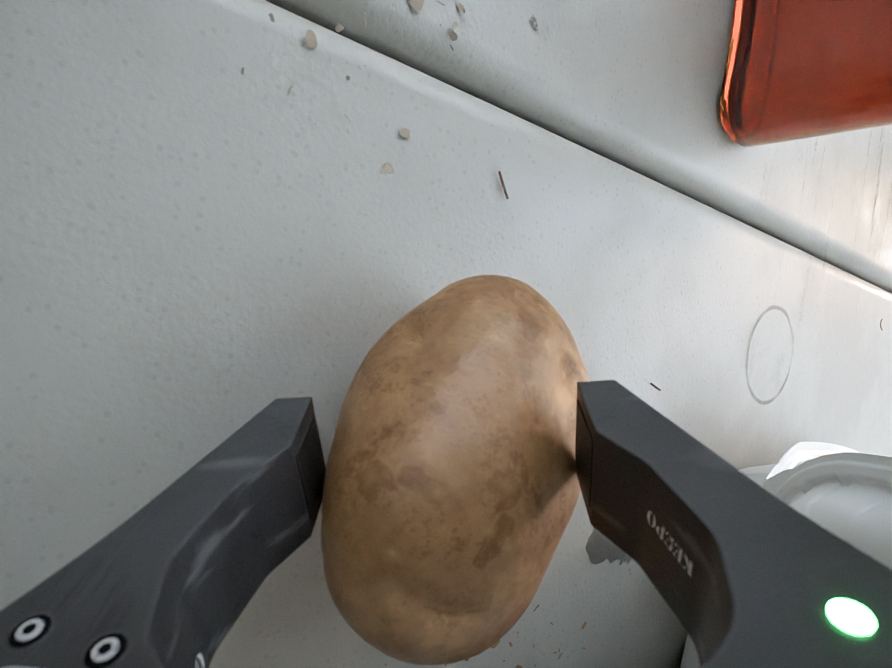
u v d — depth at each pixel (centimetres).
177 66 13.7
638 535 11.3
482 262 19.7
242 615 16.1
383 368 13.7
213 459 11.7
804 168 32.9
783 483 24.2
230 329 15.0
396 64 17.3
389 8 16.8
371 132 16.8
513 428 12.9
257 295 15.4
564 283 22.2
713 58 26.5
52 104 12.3
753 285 30.8
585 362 23.4
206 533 10.1
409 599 12.0
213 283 14.7
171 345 14.3
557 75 20.9
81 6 12.4
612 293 24.0
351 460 12.6
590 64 21.8
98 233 13.1
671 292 26.4
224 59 14.2
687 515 9.5
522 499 12.6
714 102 26.9
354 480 12.3
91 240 13.0
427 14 17.5
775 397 33.7
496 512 12.2
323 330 16.6
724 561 8.3
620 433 11.4
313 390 16.6
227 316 15.0
